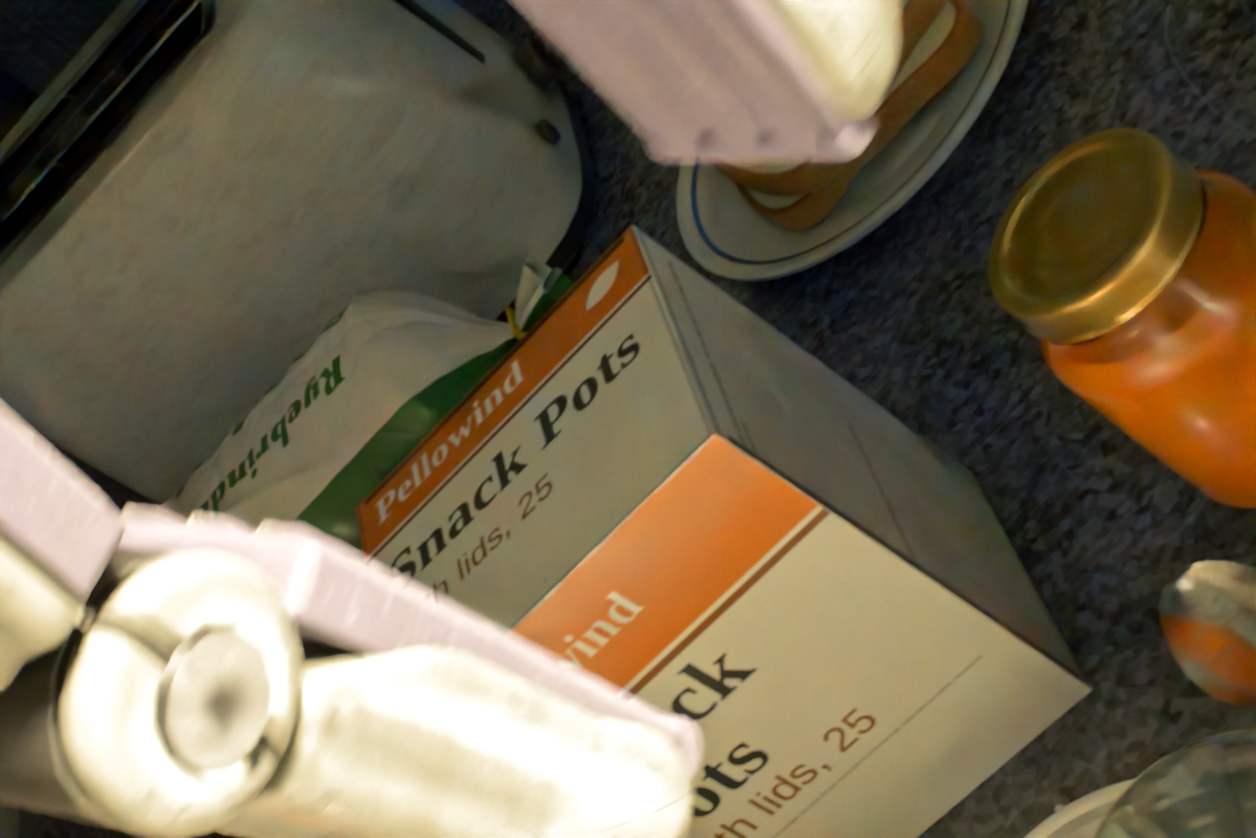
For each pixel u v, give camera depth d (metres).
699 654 0.607
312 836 0.102
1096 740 0.637
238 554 0.100
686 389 0.583
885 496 0.634
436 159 0.956
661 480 0.570
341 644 0.101
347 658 0.101
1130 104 0.769
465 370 0.859
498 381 0.662
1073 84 0.799
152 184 0.936
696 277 0.658
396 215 0.961
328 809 0.101
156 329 0.979
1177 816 0.304
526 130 0.995
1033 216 0.605
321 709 0.098
